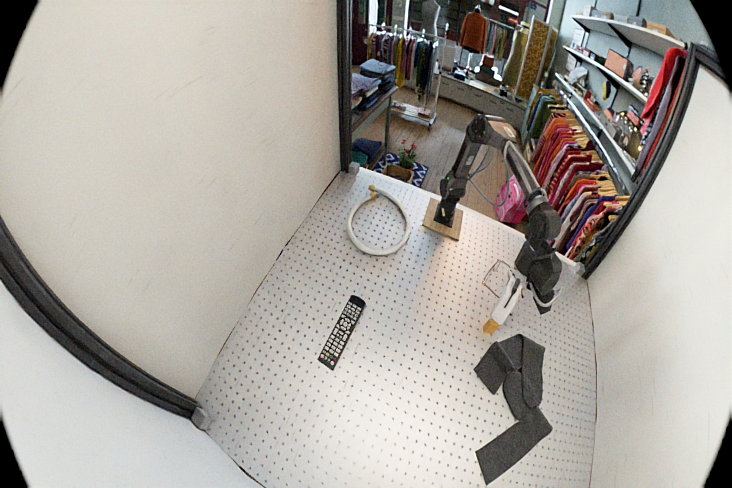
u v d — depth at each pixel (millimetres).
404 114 3357
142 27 170
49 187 106
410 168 2326
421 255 819
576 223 1101
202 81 332
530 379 568
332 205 940
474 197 2347
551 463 422
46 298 105
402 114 3352
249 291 688
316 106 734
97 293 222
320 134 820
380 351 636
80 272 184
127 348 296
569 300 720
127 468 127
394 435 515
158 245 349
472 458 471
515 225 2157
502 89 3284
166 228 359
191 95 323
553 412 507
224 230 527
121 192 246
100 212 212
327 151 910
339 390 575
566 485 370
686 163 203
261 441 484
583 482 355
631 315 442
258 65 446
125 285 284
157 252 350
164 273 377
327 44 653
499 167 2731
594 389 517
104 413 153
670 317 257
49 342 101
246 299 679
